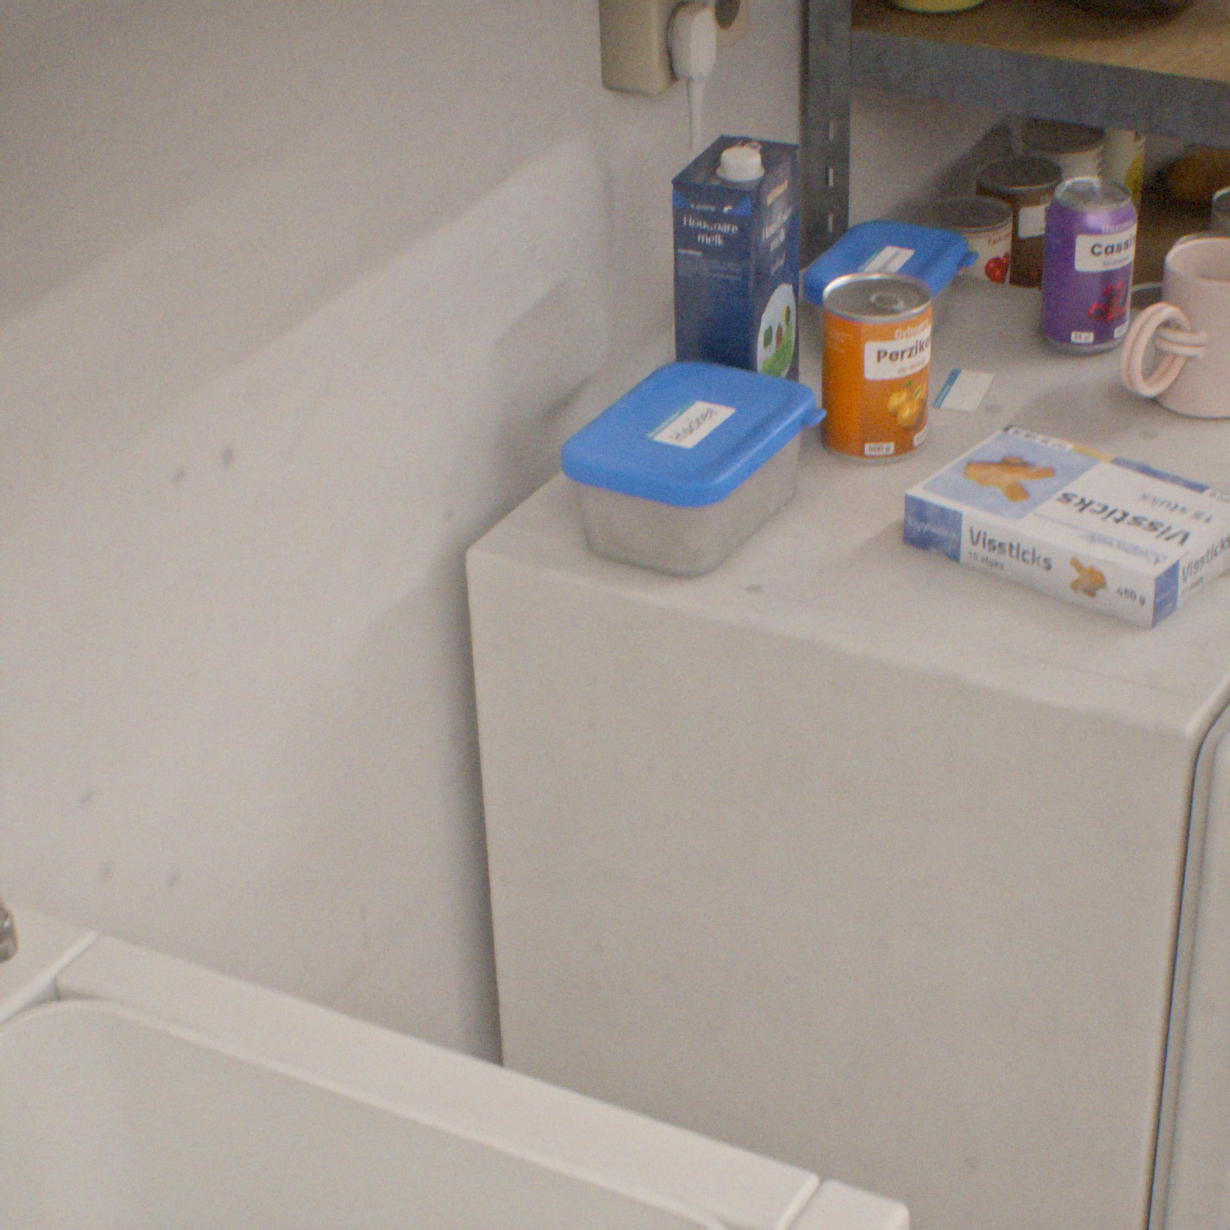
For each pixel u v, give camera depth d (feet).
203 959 6.054
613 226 6.755
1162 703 5.662
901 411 6.453
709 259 6.340
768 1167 4.346
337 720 6.267
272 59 5.415
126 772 5.626
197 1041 4.661
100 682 5.471
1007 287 7.268
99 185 5.071
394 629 6.375
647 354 7.083
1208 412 6.626
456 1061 4.581
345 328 5.878
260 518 5.795
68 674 5.377
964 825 5.979
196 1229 4.910
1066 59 6.995
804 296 6.910
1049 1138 6.334
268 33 5.382
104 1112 4.861
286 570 5.930
